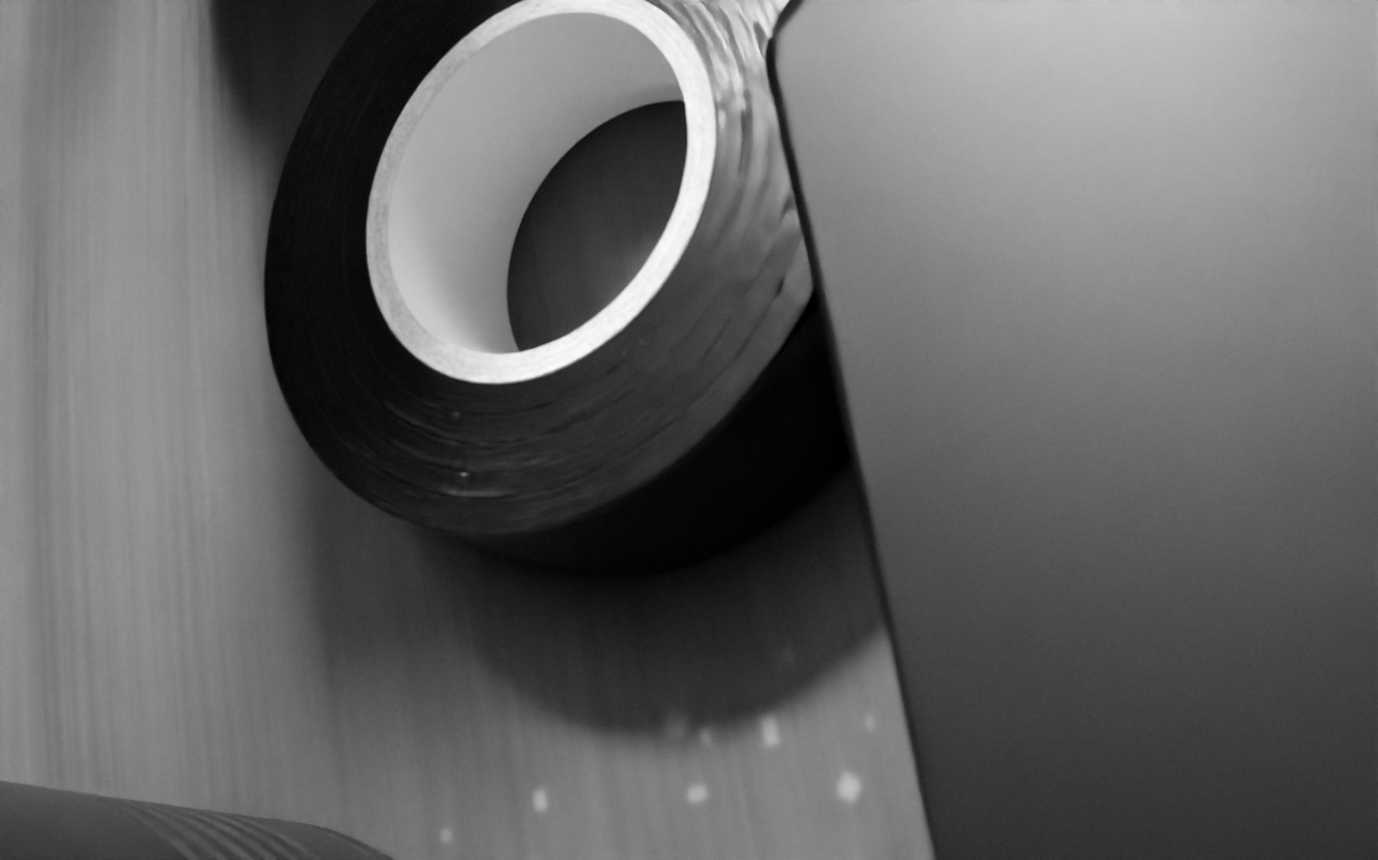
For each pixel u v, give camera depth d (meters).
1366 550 0.079
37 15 0.224
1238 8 0.090
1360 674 0.077
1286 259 0.085
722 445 0.128
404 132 0.151
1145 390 0.087
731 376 0.127
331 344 0.148
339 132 0.156
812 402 0.132
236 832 0.139
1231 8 0.090
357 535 0.167
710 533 0.140
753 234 0.129
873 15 0.102
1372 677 0.077
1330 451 0.081
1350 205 0.084
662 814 0.141
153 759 0.173
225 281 0.187
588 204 0.163
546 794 0.147
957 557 0.090
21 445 0.199
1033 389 0.090
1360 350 0.082
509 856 0.148
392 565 0.163
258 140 0.190
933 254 0.096
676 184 0.158
